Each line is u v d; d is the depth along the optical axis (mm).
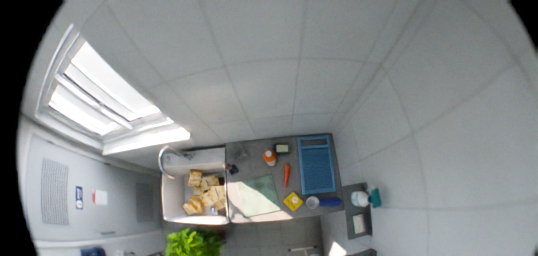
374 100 570
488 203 113
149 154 1119
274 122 898
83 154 563
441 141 271
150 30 213
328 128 1071
